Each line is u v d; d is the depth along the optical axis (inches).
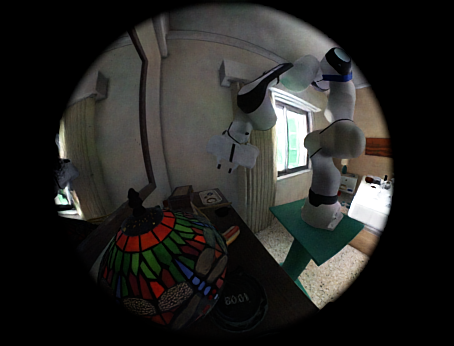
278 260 31.11
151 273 2.56
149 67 16.52
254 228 48.33
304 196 69.34
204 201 25.21
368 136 38.04
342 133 6.79
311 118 55.95
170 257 3.40
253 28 21.23
